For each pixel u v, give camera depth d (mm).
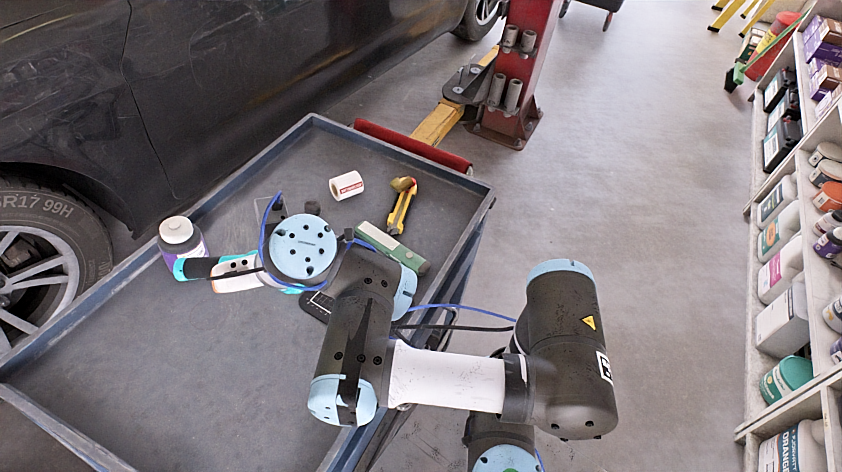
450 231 1018
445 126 2438
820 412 1366
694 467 1542
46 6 1195
